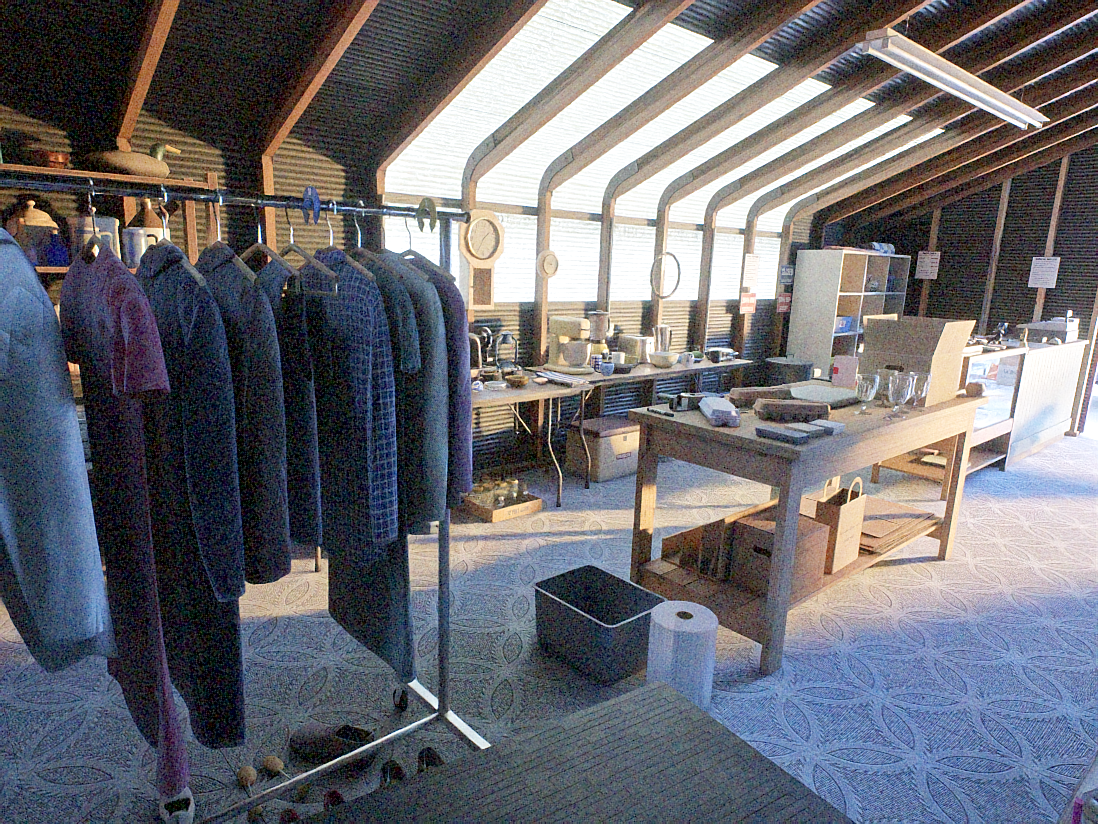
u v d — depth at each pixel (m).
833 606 3.105
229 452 1.297
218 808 1.857
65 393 1.092
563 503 4.307
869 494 4.702
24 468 1.085
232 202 1.432
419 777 1.046
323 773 1.828
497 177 4.414
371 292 1.465
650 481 2.930
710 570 2.866
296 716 2.236
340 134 3.640
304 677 2.443
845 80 4.282
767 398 3.033
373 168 3.816
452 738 2.160
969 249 7.232
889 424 2.766
